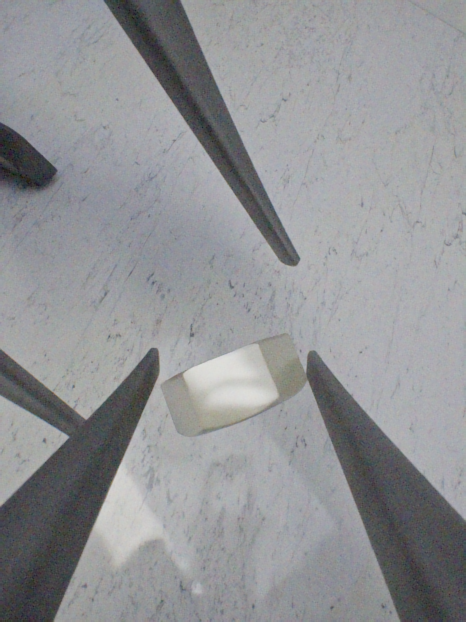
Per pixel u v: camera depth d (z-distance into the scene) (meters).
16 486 0.349
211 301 0.434
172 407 0.141
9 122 0.552
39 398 0.113
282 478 0.357
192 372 0.124
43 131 0.546
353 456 0.089
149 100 0.578
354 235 0.478
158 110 0.569
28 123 0.552
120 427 0.098
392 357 0.410
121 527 0.337
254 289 0.442
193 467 0.359
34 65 0.609
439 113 0.579
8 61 0.612
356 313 0.432
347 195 0.506
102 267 0.451
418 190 0.512
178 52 0.107
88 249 0.461
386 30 0.669
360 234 0.479
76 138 0.541
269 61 0.625
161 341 0.413
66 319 0.421
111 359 0.403
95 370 0.397
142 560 0.327
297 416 0.381
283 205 0.496
